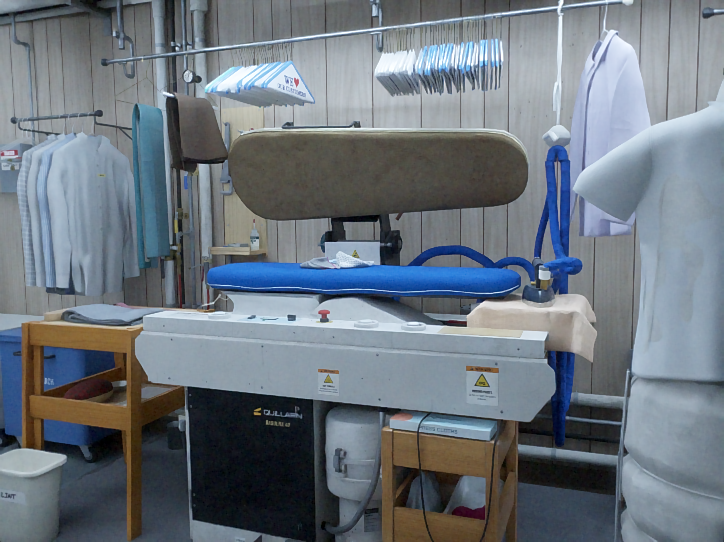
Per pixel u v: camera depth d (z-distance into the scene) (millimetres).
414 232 2904
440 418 1908
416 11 2808
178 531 2430
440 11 2771
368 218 2639
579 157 2329
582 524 2447
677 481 1520
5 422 3208
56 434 3088
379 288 2180
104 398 2668
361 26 2905
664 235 1567
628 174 1609
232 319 2181
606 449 2690
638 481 1616
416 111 2849
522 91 2679
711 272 1462
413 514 1891
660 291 1577
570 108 2617
